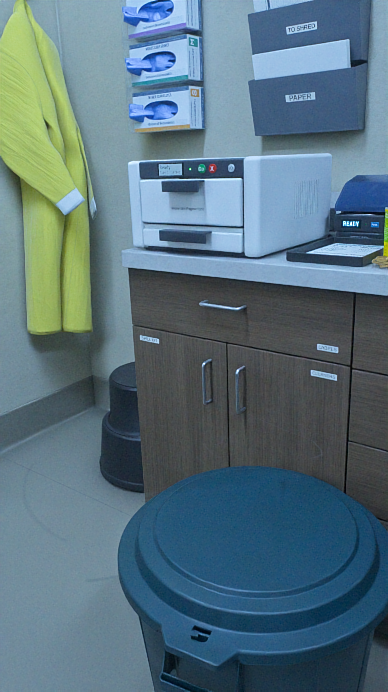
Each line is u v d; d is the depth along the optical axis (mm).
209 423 1395
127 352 2395
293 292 1156
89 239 2351
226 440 1376
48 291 2110
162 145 1997
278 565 854
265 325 1218
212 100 1830
